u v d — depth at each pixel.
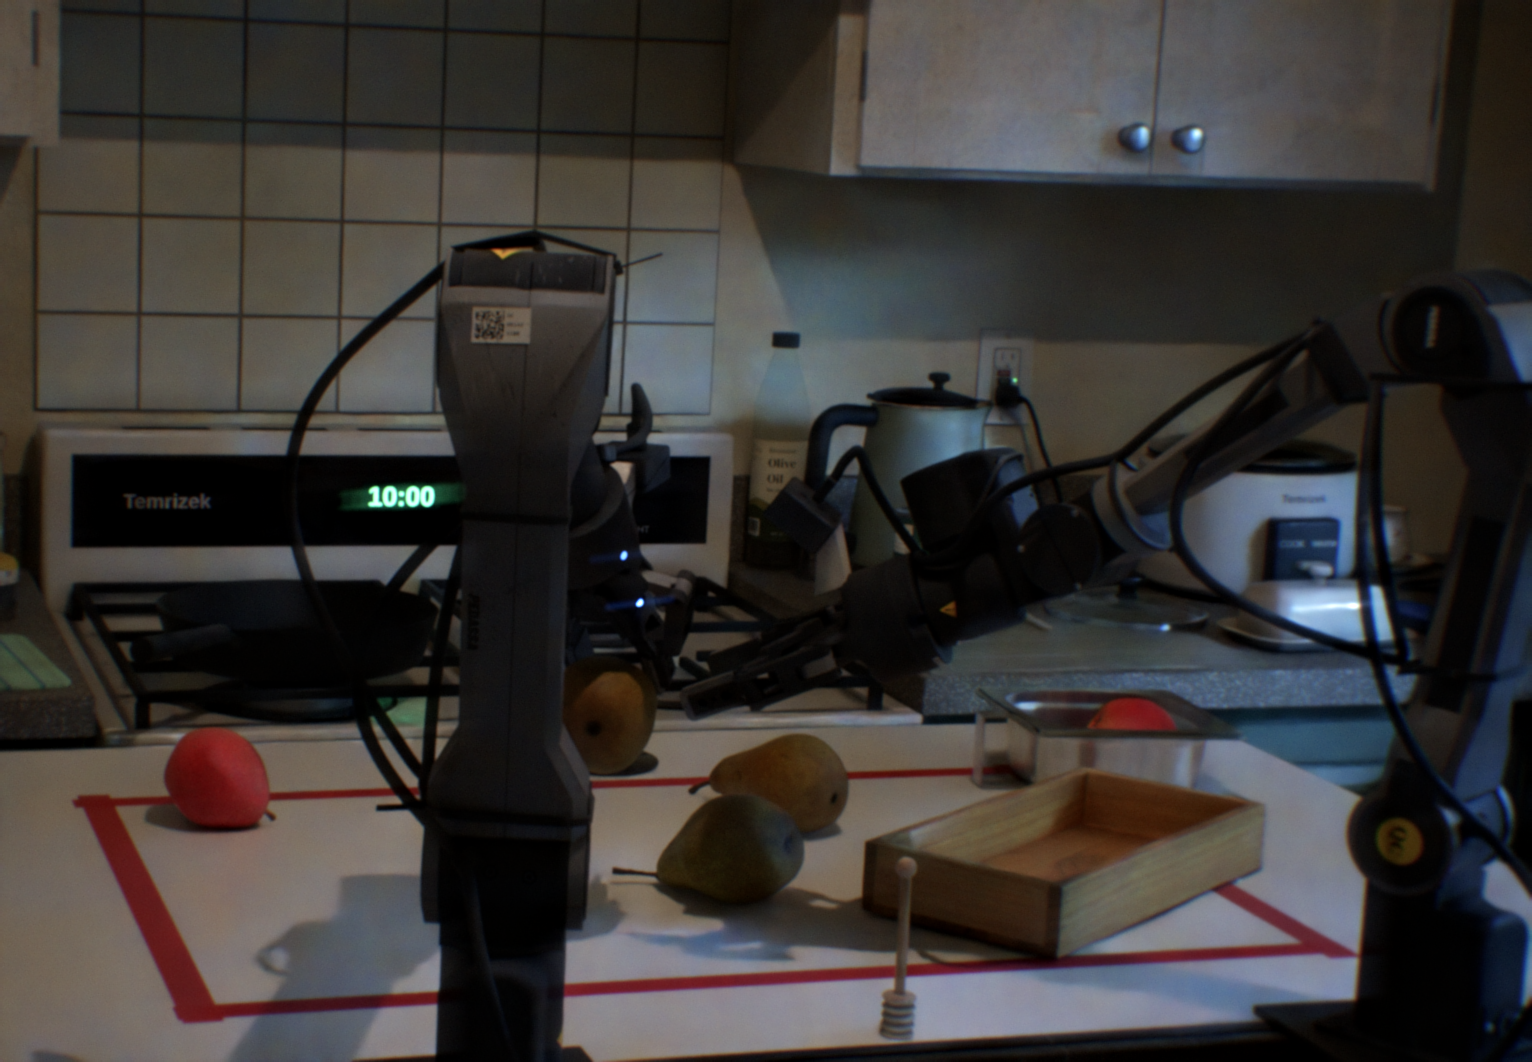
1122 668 2.723
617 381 3.171
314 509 3.004
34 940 1.787
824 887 1.980
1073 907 1.838
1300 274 3.398
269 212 3.023
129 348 3.007
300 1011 1.675
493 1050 1.393
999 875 1.850
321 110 3.019
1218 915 1.956
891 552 3.033
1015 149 2.916
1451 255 3.452
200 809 2.038
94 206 2.970
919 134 2.883
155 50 2.958
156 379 3.022
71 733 2.427
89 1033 1.623
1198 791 2.088
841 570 1.770
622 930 1.860
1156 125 2.956
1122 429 3.369
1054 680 2.689
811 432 3.038
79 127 2.951
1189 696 2.734
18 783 2.165
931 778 2.305
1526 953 1.574
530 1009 1.388
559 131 3.100
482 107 3.068
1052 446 3.347
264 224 3.024
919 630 1.743
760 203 3.186
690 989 1.746
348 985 1.726
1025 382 3.316
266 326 3.045
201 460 2.960
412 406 3.108
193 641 2.384
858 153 2.874
